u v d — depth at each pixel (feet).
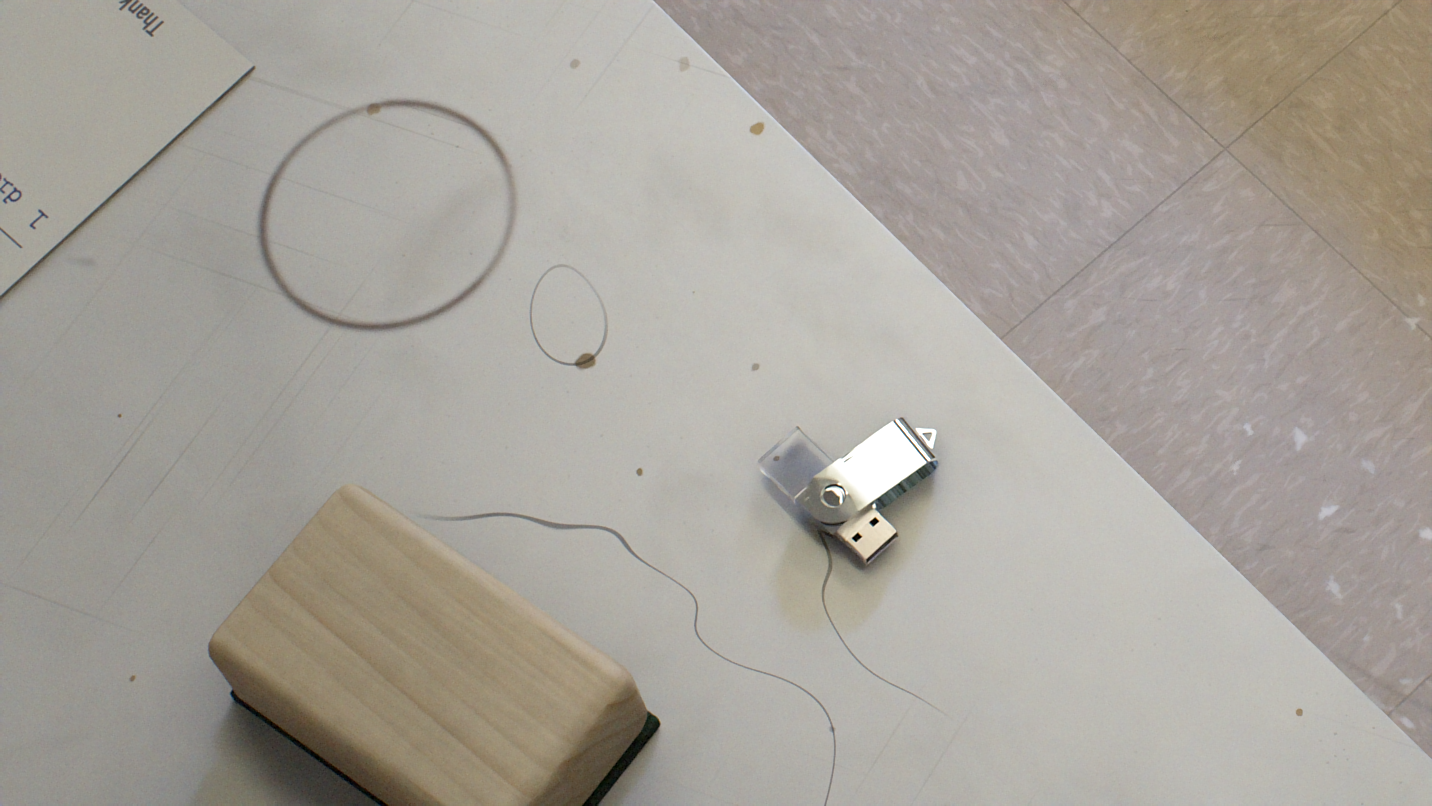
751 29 6.888
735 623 3.160
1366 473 6.428
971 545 3.193
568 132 3.400
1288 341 6.556
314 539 3.062
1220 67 6.833
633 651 3.149
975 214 6.690
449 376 3.279
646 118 3.406
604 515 3.211
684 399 3.265
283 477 3.233
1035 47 6.860
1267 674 3.131
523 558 3.192
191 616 3.170
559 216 3.357
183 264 3.338
